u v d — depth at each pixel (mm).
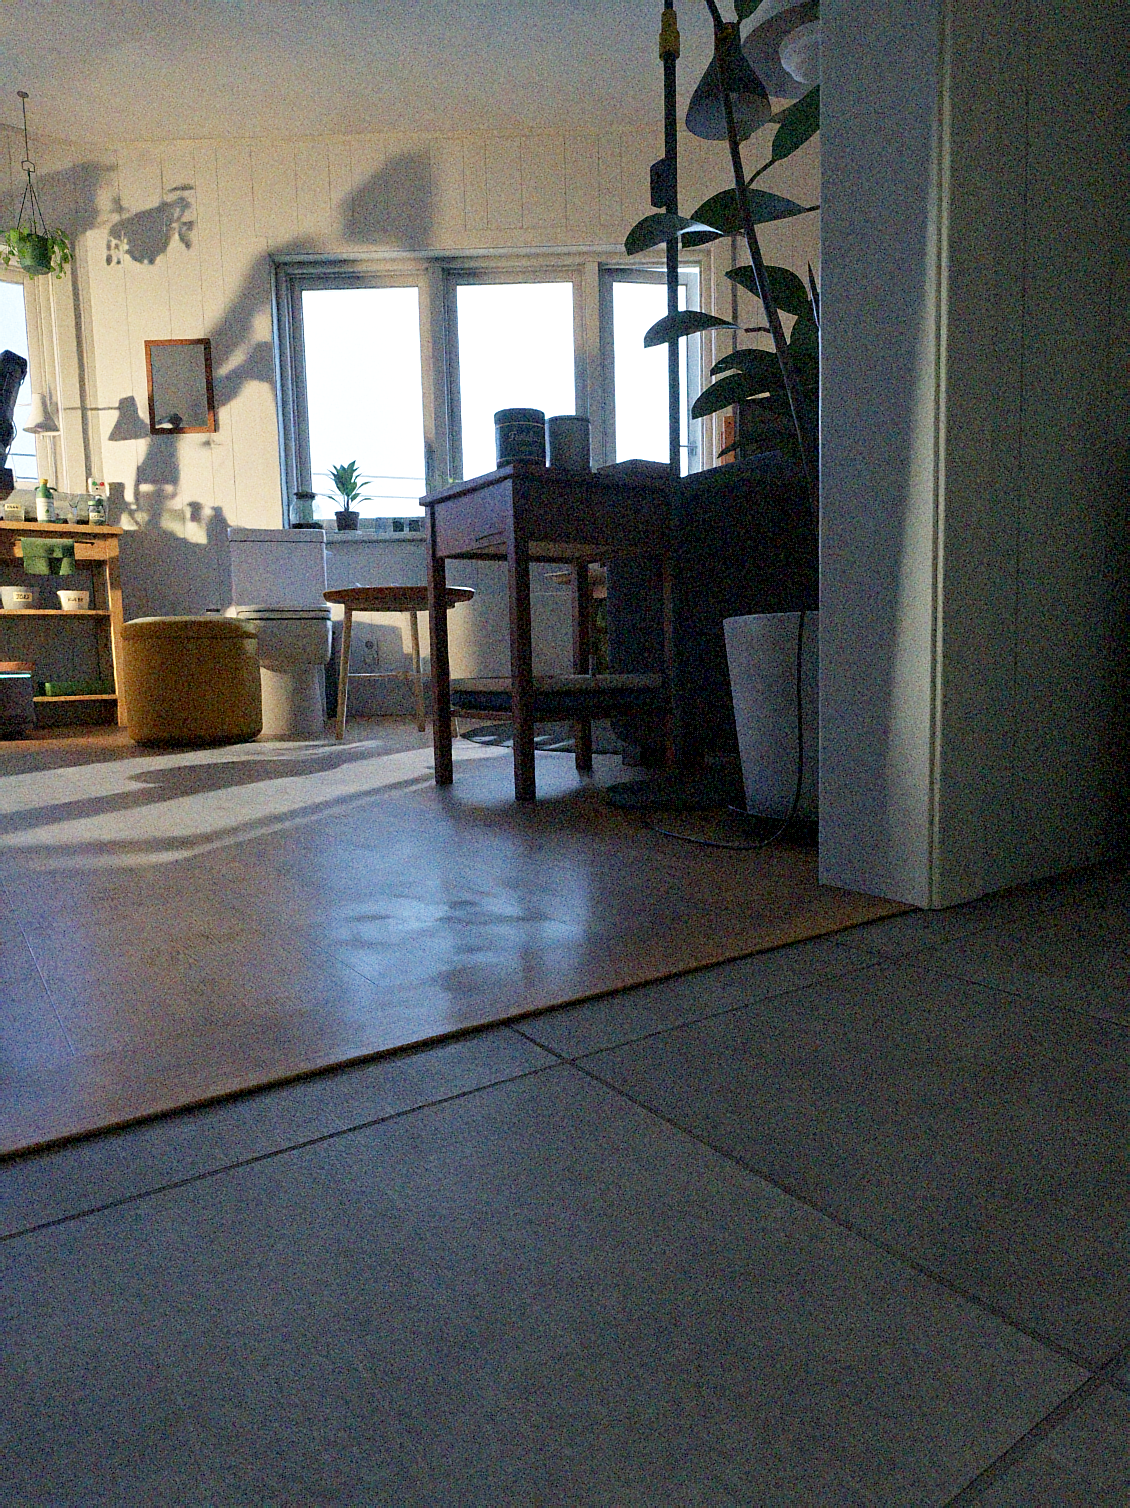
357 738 3057
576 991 651
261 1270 363
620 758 2224
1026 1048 548
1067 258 904
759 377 1260
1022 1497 257
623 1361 311
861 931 788
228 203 4282
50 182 4208
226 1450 280
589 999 644
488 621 4364
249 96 3933
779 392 1750
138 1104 497
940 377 800
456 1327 329
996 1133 452
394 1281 355
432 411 4468
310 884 1011
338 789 1792
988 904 861
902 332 820
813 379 1307
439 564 1785
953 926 795
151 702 2872
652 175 1440
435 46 3646
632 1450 276
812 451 1159
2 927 869
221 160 4263
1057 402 911
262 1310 341
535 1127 470
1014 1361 307
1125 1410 286
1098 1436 276
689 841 1194
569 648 4373
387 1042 571
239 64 3723
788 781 1156
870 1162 429
